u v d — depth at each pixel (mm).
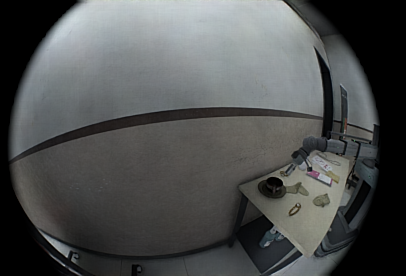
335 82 734
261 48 384
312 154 750
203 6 253
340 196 214
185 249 664
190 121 411
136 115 354
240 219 595
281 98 497
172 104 377
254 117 478
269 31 355
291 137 609
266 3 253
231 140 478
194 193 506
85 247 440
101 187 380
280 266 205
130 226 476
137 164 402
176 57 328
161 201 475
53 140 250
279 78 460
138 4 179
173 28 280
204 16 280
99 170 362
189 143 433
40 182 230
